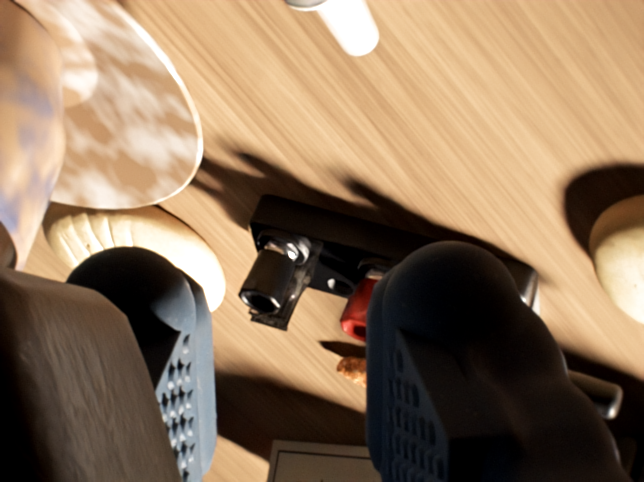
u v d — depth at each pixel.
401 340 0.234
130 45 0.514
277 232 0.582
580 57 0.466
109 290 0.233
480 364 0.231
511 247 0.559
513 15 0.462
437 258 0.236
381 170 0.550
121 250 0.237
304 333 0.668
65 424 0.056
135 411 0.068
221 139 0.572
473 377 0.226
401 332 0.236
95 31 0.524
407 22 0.482
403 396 0.233
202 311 0.241
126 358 0.070
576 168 0.509
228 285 0.659
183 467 0.242
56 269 0.706
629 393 0.610
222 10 0.510
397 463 0.243
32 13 0.536
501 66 0.482
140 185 0.581
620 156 0.496
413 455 0.231
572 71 0.472
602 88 0.473
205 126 0.569
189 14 0.519
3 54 0.516
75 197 0.604
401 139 0.531
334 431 0.736
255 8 0.503
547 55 0.470
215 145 0.576
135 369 0.071
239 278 0.650
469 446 0.214
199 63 0.539
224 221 0.618
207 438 0.249
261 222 0.584
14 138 0.511
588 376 0.565
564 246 0.547
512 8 0.459
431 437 0.220
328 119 0.537
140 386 0.071
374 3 0.480
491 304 0.234
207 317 0.243
